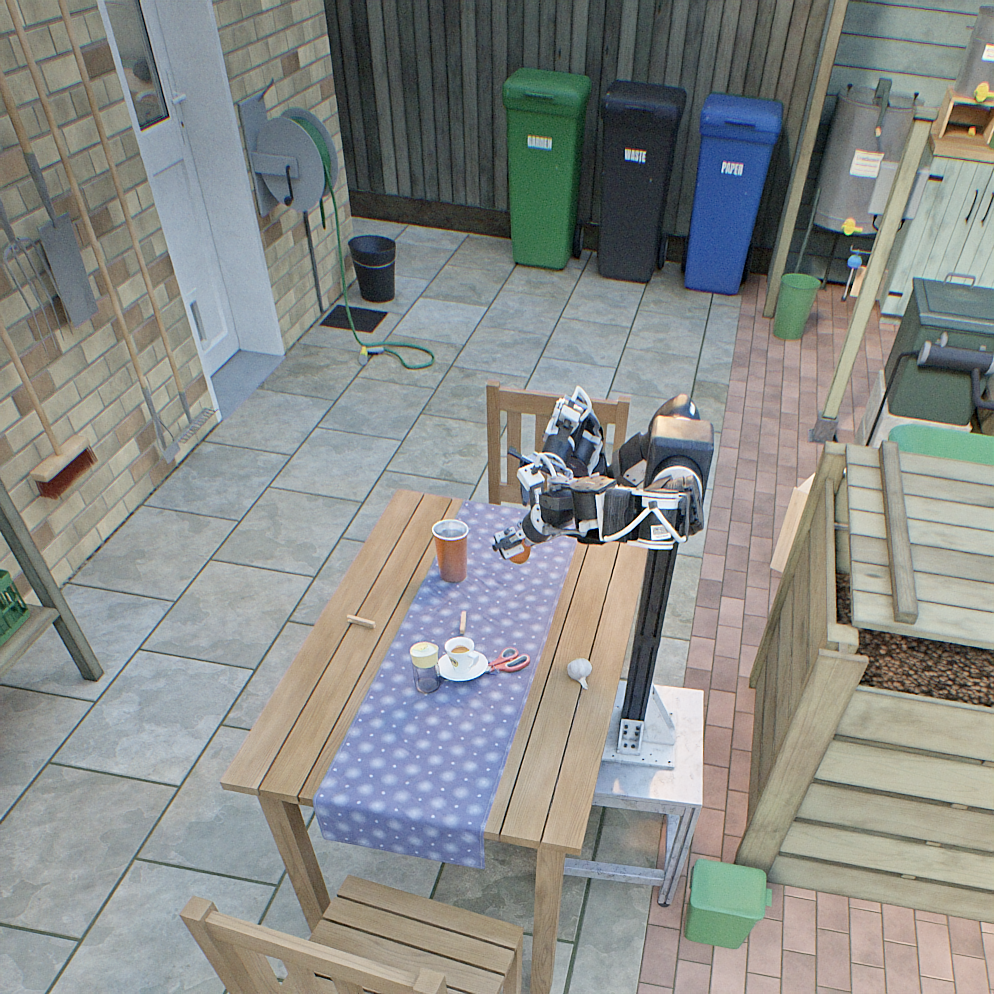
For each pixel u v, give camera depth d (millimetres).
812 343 4852
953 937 2358
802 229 5197
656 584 1680
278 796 1568
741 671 3006
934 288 3341
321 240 4476
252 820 2446
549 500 1326
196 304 3882
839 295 5352
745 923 2147
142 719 2665
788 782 2033
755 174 4662
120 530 3280
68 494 2990
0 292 2550
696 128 4952
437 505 2192
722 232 4924
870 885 2351
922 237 4678
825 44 4044
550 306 4931
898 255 4820
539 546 2106
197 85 3439
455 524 1937
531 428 4005
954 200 4522
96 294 2942
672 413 1531
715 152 4612
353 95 5124
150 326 3255
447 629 1882
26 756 2538
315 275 4456
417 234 5521
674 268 5453
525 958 2225
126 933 2191
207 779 2530
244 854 2369
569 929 2290
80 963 2129
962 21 4353
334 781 1584
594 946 2262
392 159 5349
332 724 1677
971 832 2095
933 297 3279
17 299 2615
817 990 2225
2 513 2247
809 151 4378
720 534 3549
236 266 3978
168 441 3502
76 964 2127
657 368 4508
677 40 4660
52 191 2670
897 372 3416
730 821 2567
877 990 2236
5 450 2680
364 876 2351
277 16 3698
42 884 2266
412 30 4827
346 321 4594
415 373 4282
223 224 3842
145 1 3204
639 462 1628
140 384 3169
